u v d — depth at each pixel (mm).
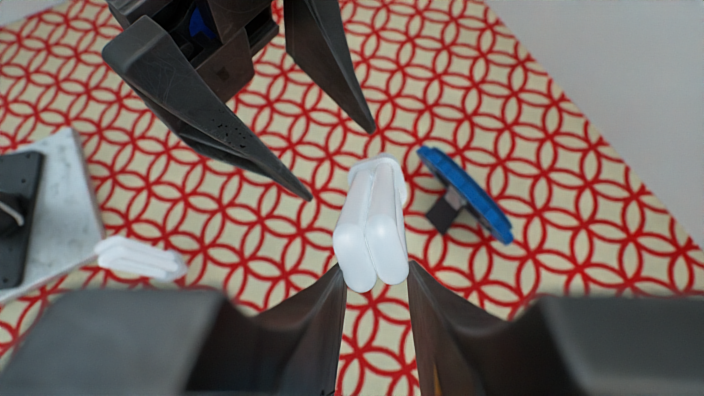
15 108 594
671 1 372
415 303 125
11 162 528
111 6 131
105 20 651
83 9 663
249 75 223
